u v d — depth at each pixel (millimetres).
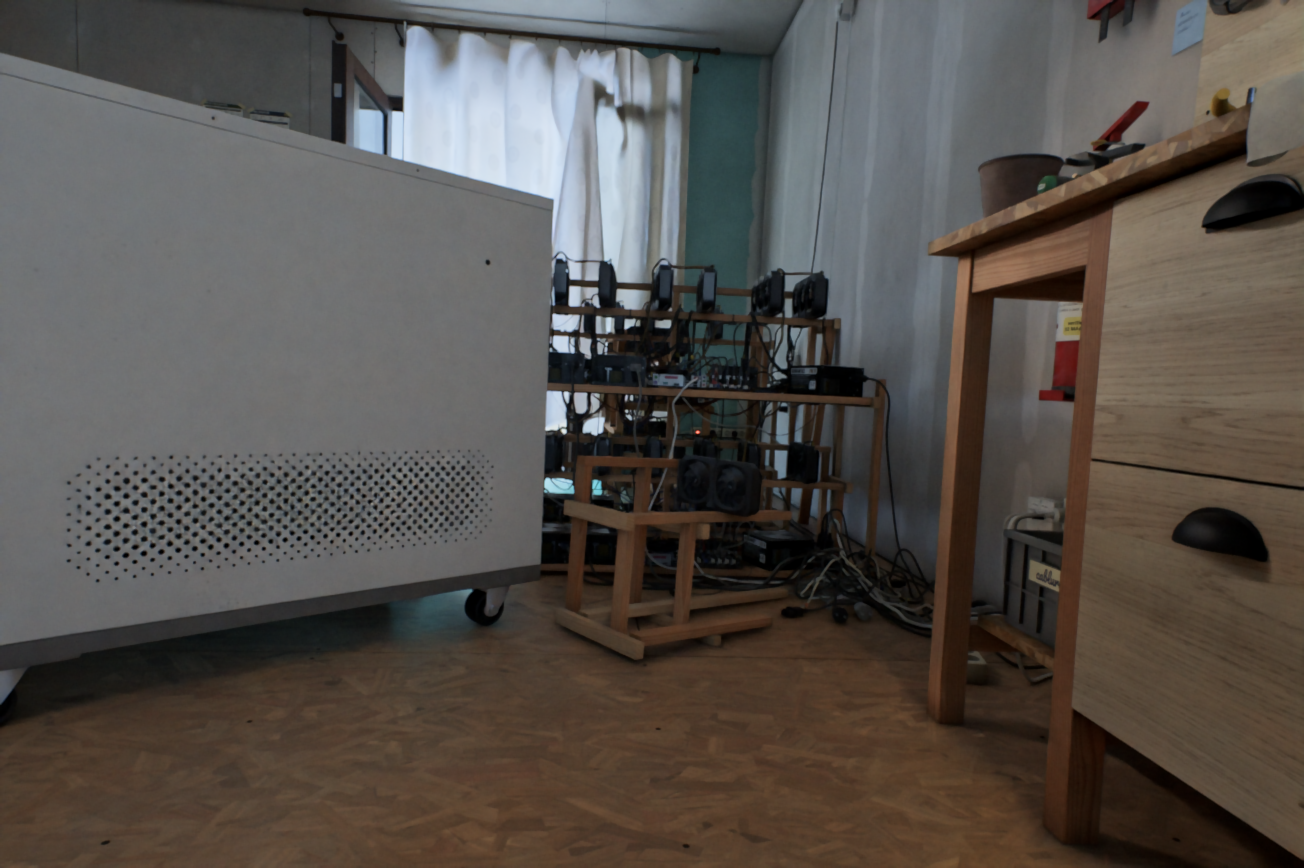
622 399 2488
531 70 4439
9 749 1109
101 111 1156
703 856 916
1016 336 1906
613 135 4346
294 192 1343
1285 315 696
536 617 1818
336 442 1424
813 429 3094
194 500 1275
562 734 1215
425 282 1518
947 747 1238
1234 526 726
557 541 2225
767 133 4808
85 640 1191
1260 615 709
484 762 1116
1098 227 960
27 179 1106
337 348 1412
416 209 1495
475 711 1286
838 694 1434
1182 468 804
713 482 1800
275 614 1375
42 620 1155
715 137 4781
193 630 1289
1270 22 1221
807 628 1832
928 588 2156
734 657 1606
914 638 1798
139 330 1206
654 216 4586
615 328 3067
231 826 939
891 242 2729
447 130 4529
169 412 1241
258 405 1329
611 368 2254
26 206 1107
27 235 1110
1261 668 706
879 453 2283
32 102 1104
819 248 3598
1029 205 1039
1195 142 761
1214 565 760
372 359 1458
